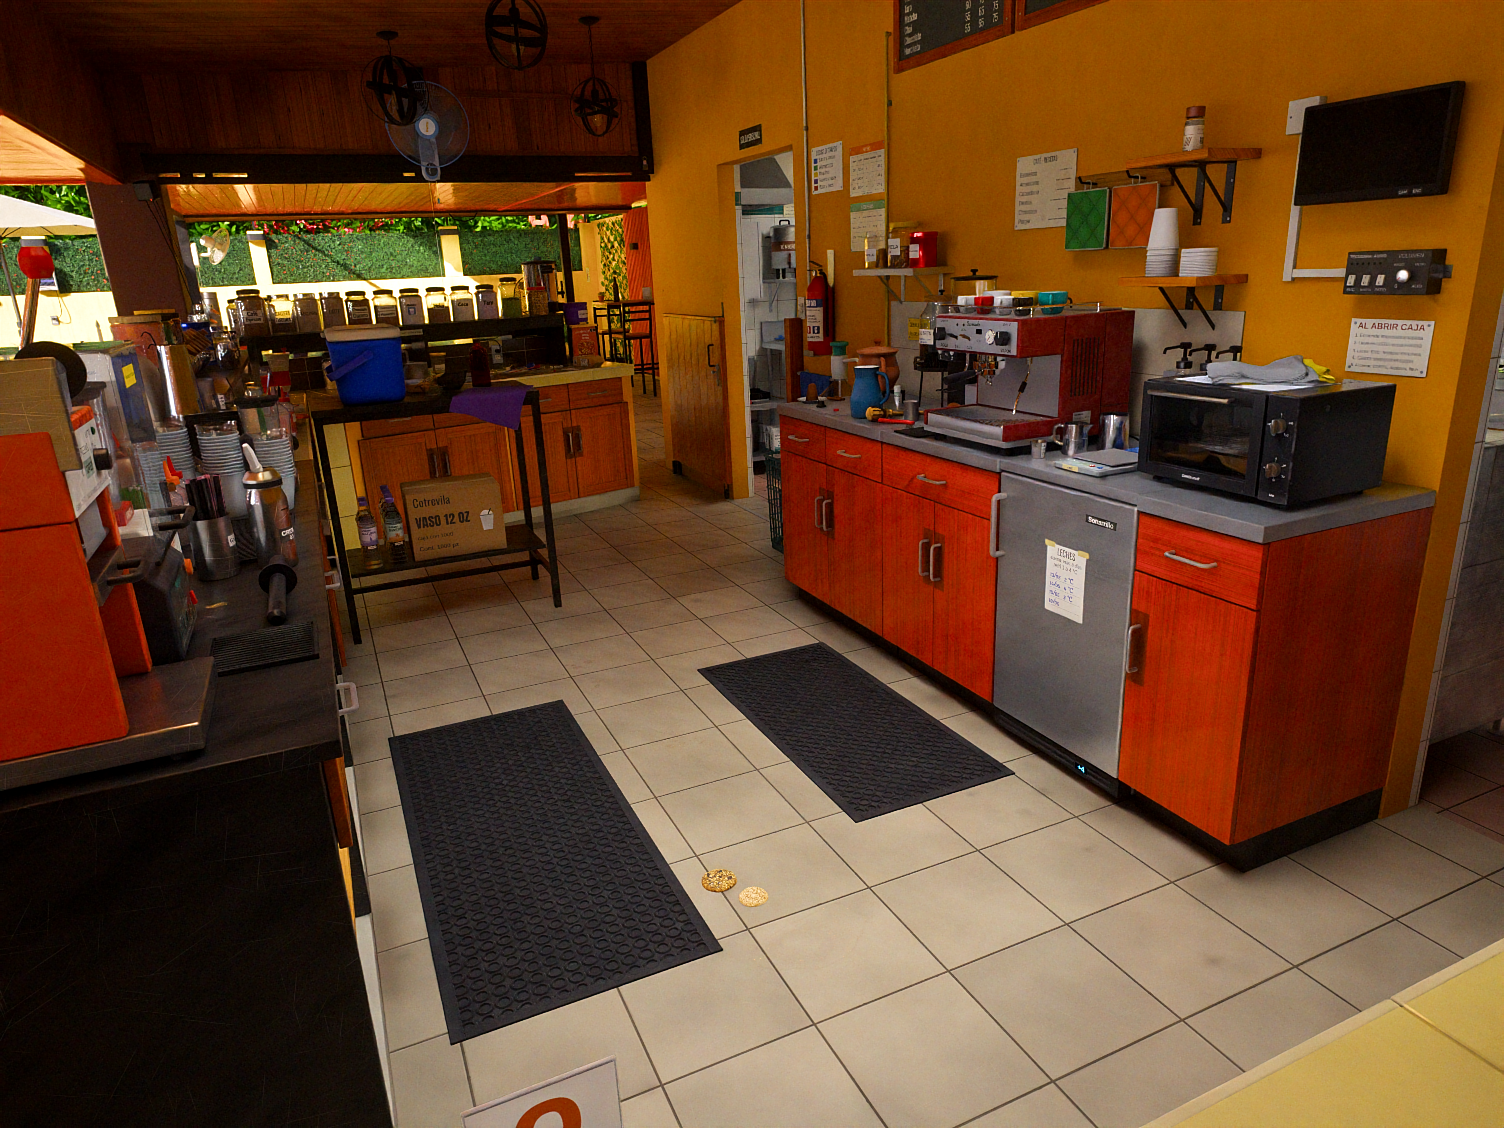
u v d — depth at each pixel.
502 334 6.173
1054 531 2.684
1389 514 2.240
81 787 1.199
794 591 4.525
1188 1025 1.917
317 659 1.570
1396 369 2.333
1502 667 2.801
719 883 2.398
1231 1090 0.675
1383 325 2.343
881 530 3.541
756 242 6.008
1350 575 2.238
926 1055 1.872
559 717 3.347
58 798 1.176
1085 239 3.102
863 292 4.469
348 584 4.031
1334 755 2.399
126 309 5.629
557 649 3.958
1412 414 2.320
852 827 2.630
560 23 5.182
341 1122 1.456
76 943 1.234
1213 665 2.260
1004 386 3.120
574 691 3.556
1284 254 2.550
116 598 1.372
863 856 2.501
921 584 3.353
